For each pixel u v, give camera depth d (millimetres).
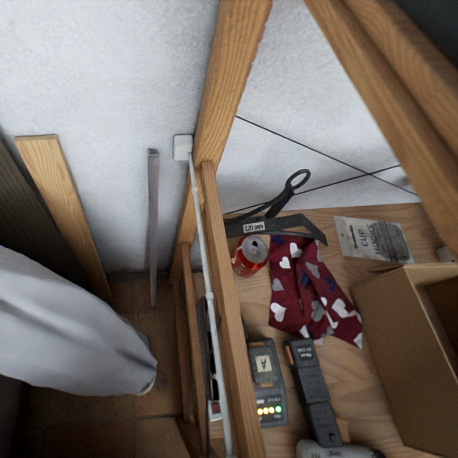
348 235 788
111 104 545
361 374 625
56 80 492
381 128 188
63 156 643
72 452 1154
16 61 457
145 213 942
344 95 566
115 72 486
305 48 472
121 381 897
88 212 908
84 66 473
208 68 451
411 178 168
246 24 360
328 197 939
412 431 544
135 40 441
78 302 697
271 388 567
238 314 448
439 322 675
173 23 422
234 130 629
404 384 560
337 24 226
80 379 736
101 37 433
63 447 1161
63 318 646
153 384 1174
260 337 654
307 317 676
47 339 629
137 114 571
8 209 643
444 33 172
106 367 799
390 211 829
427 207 159
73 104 538
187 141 613
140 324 1395
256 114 593
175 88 523
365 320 660
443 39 173
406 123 170
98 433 1185
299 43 464
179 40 445
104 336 775
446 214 149
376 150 732
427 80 168
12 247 707
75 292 689
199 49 461
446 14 170
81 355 715
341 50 223
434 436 502
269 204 711
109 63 471
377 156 755
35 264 632
